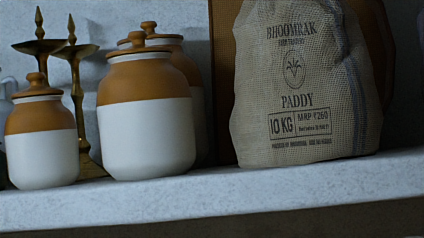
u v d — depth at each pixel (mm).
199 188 1304
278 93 1334
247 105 1361
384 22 1653
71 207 1338
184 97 1401
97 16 1834
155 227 1811
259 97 1348
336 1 1371
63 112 1420
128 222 1324
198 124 1630
